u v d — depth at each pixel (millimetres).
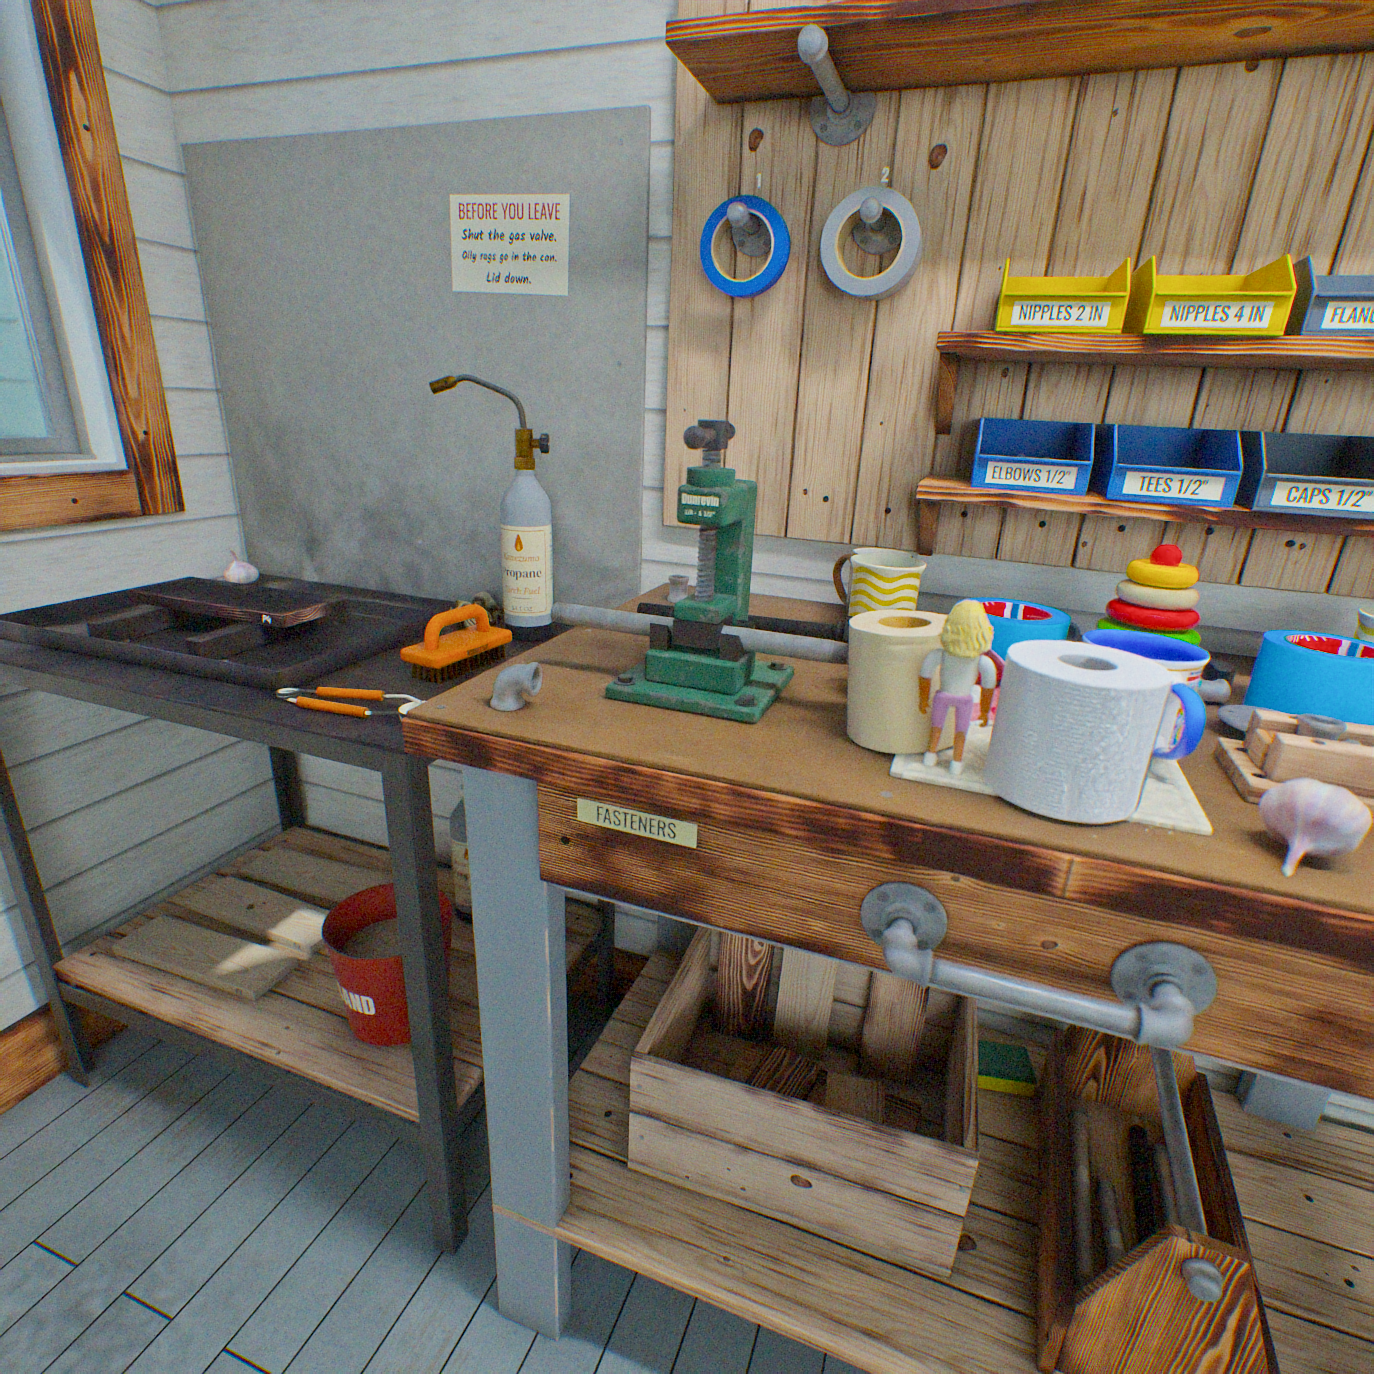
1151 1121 1073
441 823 1575
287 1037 1136
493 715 686
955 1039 1065
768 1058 1113
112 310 1219
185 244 1327
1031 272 916
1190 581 686
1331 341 707
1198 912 498
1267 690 758
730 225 1015
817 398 1046
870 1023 1114
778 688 753
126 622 1075
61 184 1145
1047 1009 510
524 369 1189
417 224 1174
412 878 866
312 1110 1298
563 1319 998
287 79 1186
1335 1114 1126
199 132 1268
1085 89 846
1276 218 824
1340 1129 1090
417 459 1307
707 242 978
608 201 1067
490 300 1172
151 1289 1032
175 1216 1123
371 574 1420
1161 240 864
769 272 964
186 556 1420
